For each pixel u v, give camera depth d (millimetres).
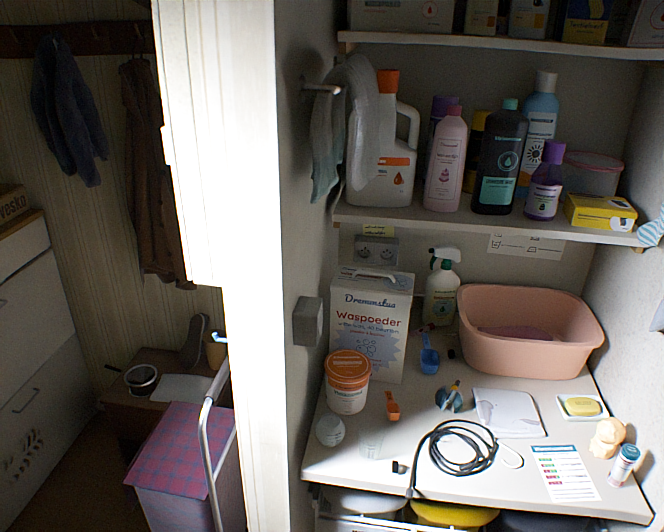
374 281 1123
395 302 1089
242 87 604
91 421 2218
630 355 1059
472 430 1073
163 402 1713
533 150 1143
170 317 1930
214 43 584
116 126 1569
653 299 982
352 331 1157
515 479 955
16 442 1693
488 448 1015
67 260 1883
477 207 1094
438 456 1009
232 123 629
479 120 1141
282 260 726
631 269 1097
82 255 1857
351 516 1136
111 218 1749
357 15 927
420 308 1508
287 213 730
